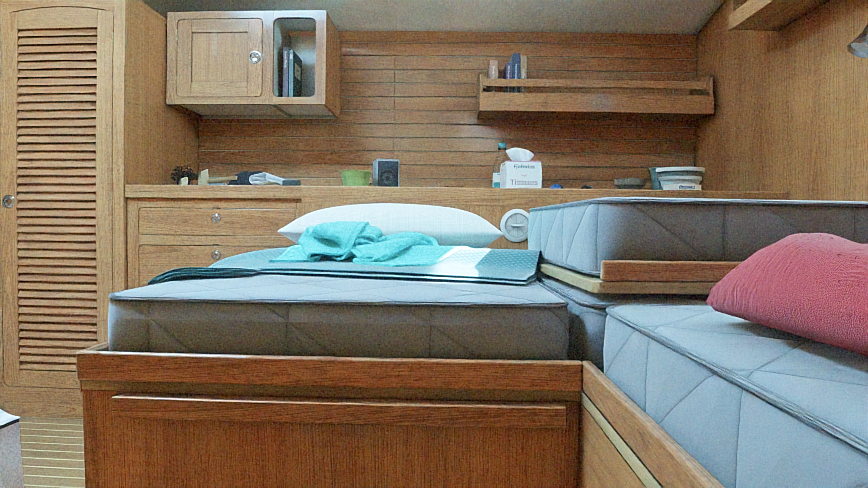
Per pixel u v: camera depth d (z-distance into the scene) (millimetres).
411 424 694
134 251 1981
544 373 698
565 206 911
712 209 742
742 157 2106
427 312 718
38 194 1978
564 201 1830
